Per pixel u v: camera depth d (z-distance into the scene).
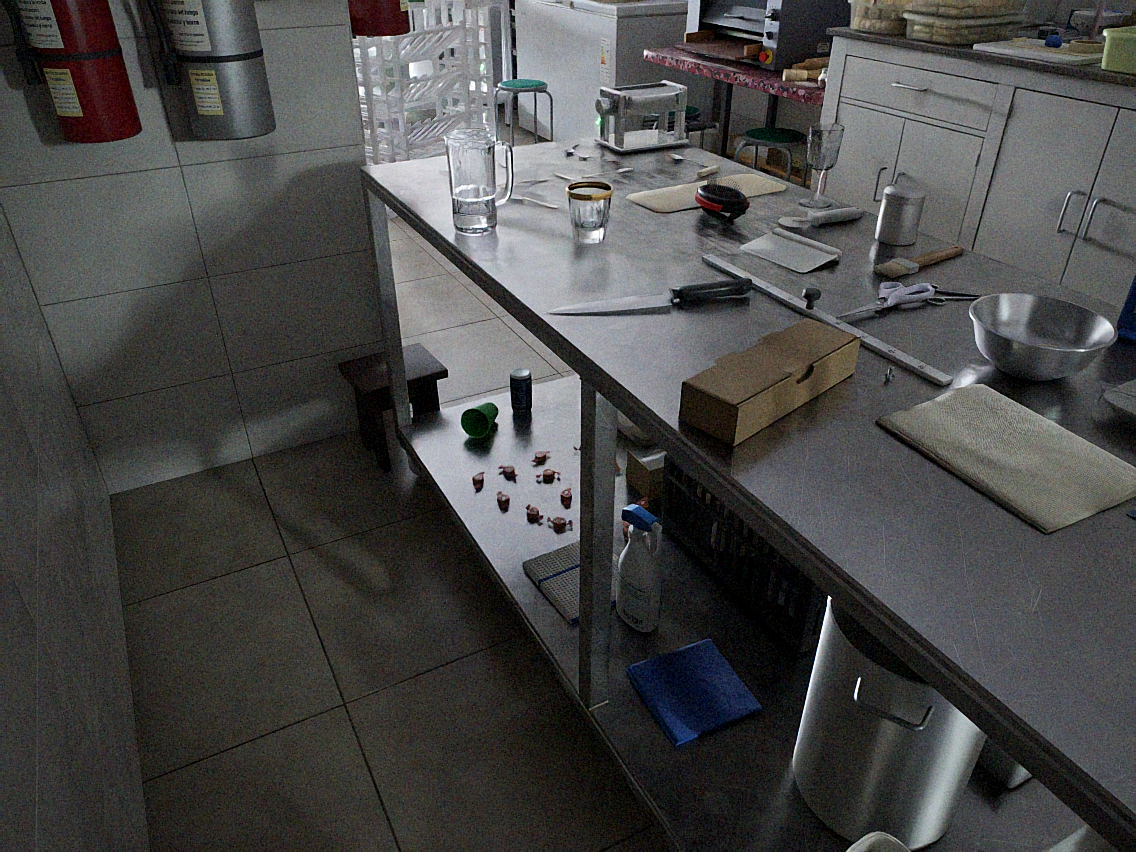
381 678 1.757
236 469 2.401
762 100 4.848
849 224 1.571
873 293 1.296
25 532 1.199
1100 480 0.861
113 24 1.696
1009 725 0.634
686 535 1.811
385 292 2.048
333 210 2.217
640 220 1.591
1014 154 2.626
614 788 1.539
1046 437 0.924
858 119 3.134
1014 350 1.019
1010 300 1.125
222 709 1.689
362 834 1.463
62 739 1.075
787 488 0.867
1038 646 0.683
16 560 1.104
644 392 1.036
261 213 2.133
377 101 4.067
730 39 4.016
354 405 2.526
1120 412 0.965
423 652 1.817
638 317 1.222
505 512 1.943
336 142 2.138
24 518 1.218
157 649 1.825
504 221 1.585
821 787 1.258
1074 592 0.737
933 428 0.954
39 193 1.884
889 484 0.873
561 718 1.670
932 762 1.126
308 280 2.275
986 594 0.734
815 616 1.528
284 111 2.045
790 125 4.701
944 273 1.365
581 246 1.472
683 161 1.950
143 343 2.147
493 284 1.358
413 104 4.489
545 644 1.601
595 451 1.176
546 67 5.329
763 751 1.398
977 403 0.987
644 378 1.066
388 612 1.919
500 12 6.207
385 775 1.562
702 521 1.741
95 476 2.122
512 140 5.050
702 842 1.263
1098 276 2.491
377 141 4.085
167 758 1.593
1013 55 2.568
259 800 1.519
